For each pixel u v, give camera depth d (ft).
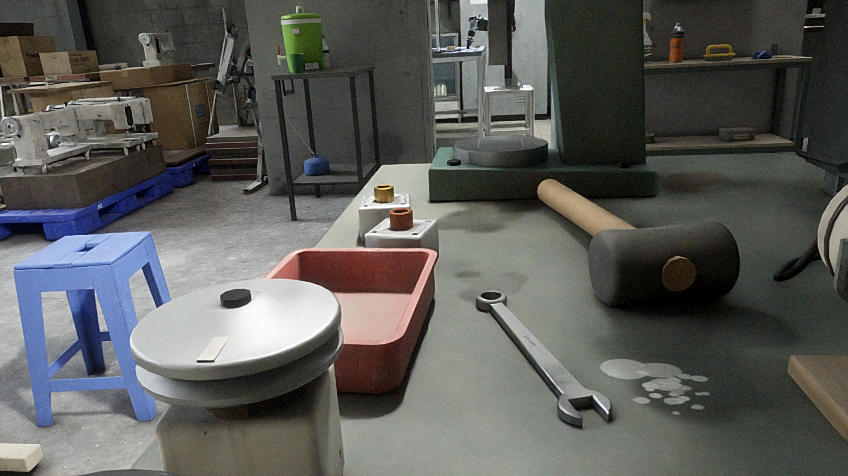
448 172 2.401
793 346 1.245
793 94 11.848
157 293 6.325
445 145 18.416
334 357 0.788
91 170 11.702
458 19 22.896
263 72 12.836
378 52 12.455
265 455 0.781
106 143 12.876
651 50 11.234
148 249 5.999
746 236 1.875
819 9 20.780
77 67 19.081
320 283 1.632
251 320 0.770
